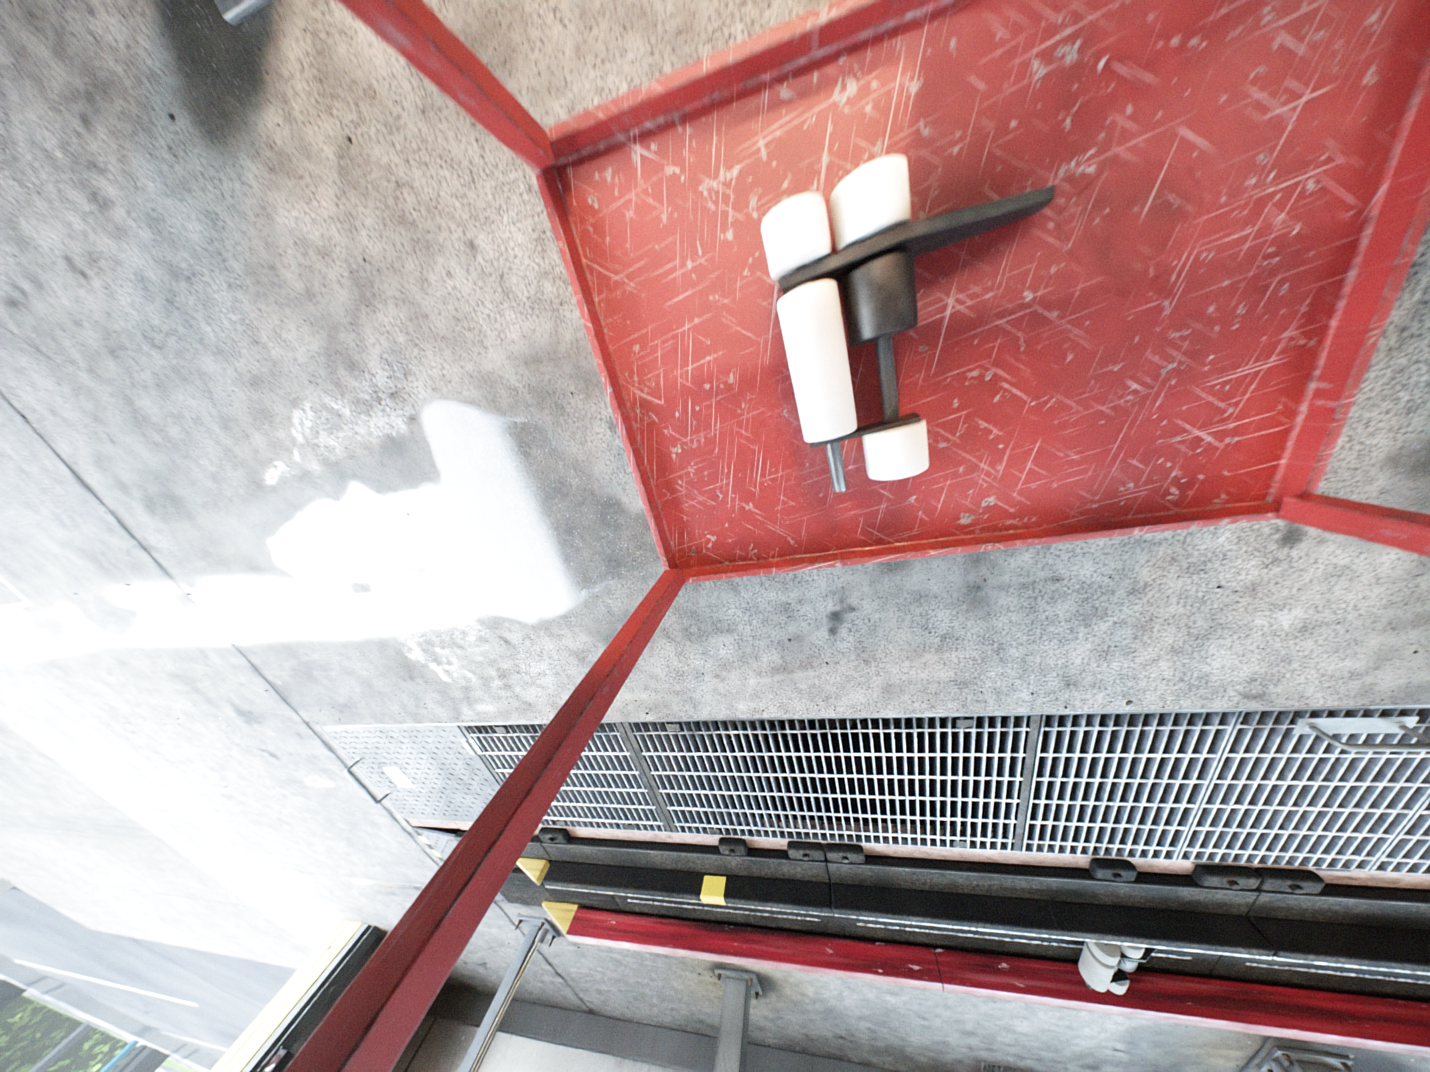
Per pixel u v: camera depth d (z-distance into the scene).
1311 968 1.025
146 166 0.649
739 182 0.382
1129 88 0.317
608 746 1.145
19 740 1.877
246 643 1.211
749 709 0.981
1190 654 0.729
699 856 1.275
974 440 0.449
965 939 1.237
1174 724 0.821
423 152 0.578
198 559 1.071
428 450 0.801
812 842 1.189
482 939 2.058
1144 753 0.847
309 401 0.796
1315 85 0.301
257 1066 1.788
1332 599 0.647
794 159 0.368
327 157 0.601
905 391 0.438
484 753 1.268
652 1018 2.178
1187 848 0.951
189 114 0.605
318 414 0.806
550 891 1.583
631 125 0.372
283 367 0.771
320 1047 0.148
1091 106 0.324
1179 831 0.942
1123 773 0.883
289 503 0.927
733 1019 1.595
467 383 0.724
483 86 0.289
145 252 0.714
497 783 1.336
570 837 1.409
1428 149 0.294
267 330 0.742
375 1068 0.151
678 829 1.300
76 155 0.659
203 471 0.926
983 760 0.930
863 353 0.429
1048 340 0.397
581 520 0.816
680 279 0.426
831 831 1.153
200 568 1.086
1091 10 0.303
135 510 1.025
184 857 2.267
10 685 1.621
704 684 0.968
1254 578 0.652
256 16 0.540
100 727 1.660
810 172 0.370
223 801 1.800
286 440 0.848
